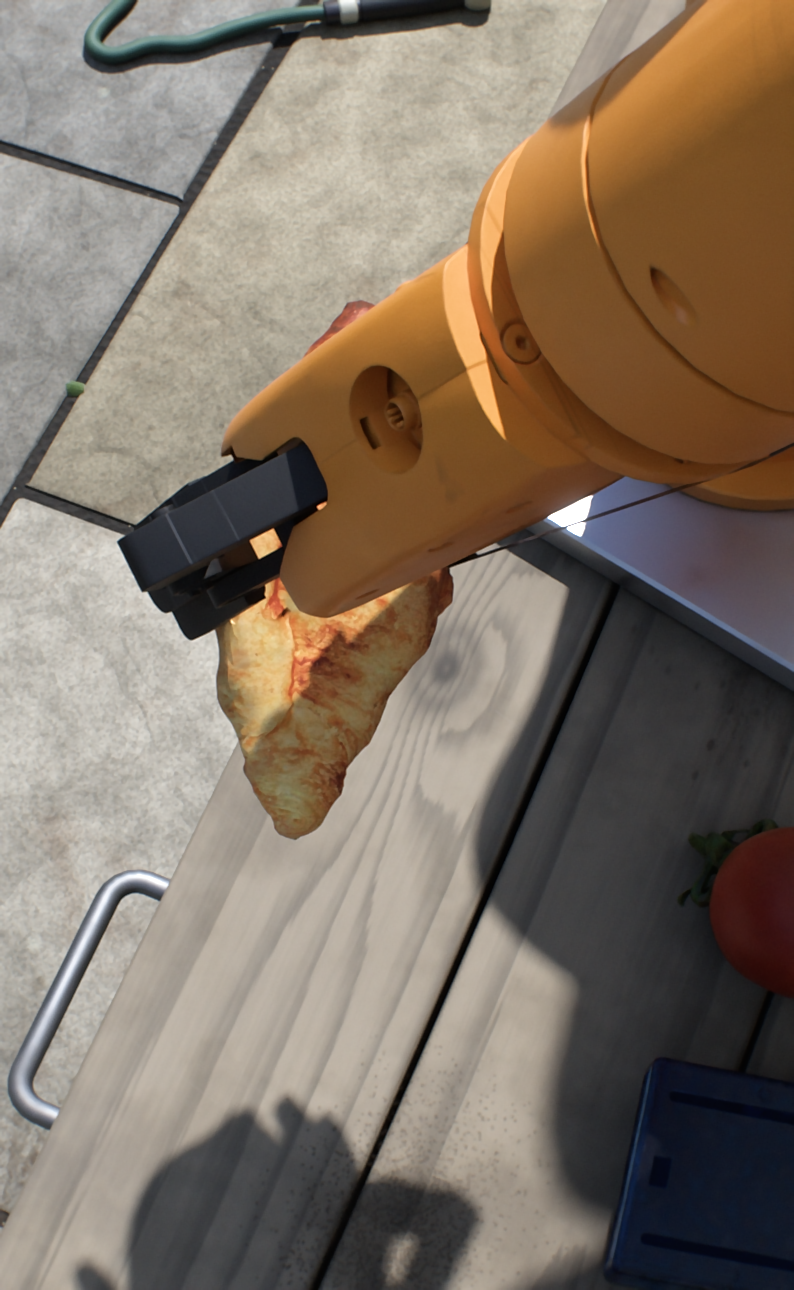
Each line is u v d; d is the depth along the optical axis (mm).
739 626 738
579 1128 679
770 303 314
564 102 863
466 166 1916
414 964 703
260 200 1899
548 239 347
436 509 389
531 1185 671
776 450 376
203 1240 662
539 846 722
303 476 416
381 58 1975
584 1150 676
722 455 365
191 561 421
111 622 1713
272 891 714
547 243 347
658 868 718
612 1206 668
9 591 1725
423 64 1971
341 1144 676
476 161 1919
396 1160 674
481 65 1971
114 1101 682
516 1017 695
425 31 1991
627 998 698
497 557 769
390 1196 669
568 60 1975
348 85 1959
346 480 404
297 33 1997
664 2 889
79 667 1696
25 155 1931
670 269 323
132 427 1793
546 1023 695
